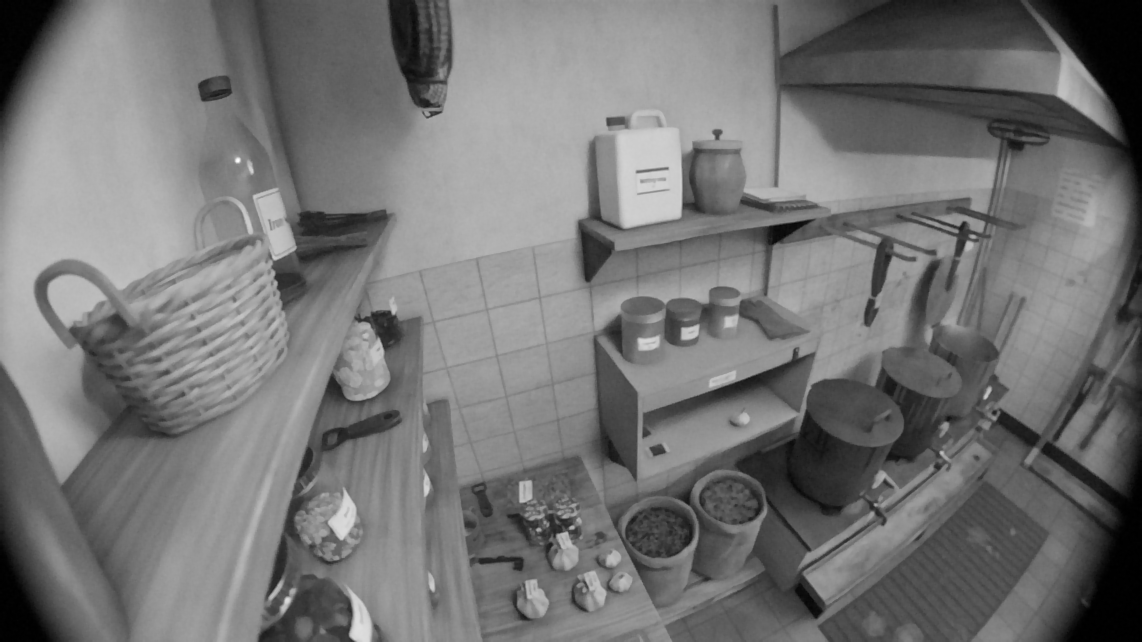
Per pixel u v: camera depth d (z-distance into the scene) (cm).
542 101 87.9
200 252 30.8
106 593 8.7
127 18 24.5
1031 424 170.9
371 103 77.2
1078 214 123.7
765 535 162.1
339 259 56.8
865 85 75.0
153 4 28.4
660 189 87.8
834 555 143.9
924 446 144.3
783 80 97.0
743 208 100.9
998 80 43.0
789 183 117.7
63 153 19.2
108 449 19.8
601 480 153.3
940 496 153.0
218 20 44.7
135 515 14.8
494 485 132.7
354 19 67.5
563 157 95.5
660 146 83.4
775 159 111.1
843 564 140.6
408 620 34.6
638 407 98.1
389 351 87.0
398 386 74.3
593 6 79.9
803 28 94.2
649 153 83.2
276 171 70.0
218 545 13.9
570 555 100.2
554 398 127.8
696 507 148.3
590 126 93.7
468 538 105.9
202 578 12.2
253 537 14.7
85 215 22.4
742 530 135.6
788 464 169.6
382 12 68.6
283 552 22.8
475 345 111.6
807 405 142.2
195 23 38.4
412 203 90.1
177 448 20.1
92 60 20.8
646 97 93.8
